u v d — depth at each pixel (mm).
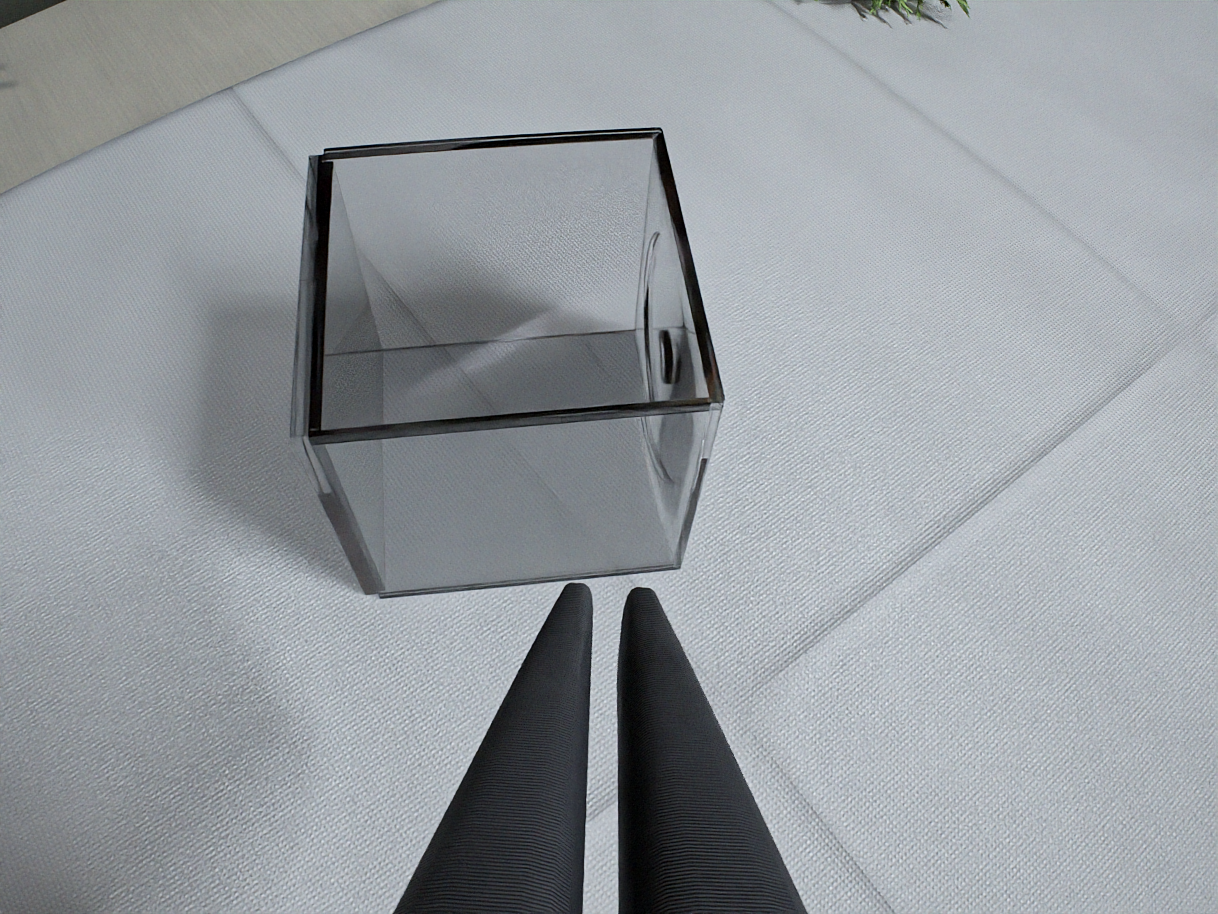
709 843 72
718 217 303
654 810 76
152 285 279
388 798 209
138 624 226
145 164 305
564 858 71
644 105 329
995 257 302
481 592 235
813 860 207
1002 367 279
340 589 234
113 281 279
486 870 67
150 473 247
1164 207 320
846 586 241
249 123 317
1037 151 330
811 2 368
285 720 216
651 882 69
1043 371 279
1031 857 209
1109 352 285
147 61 335
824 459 260
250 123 317
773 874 70
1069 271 301
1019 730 224
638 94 332
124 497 243
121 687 218
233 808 206
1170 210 320
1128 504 257
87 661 220
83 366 263
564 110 326
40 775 206
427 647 227
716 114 329
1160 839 211
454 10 353
